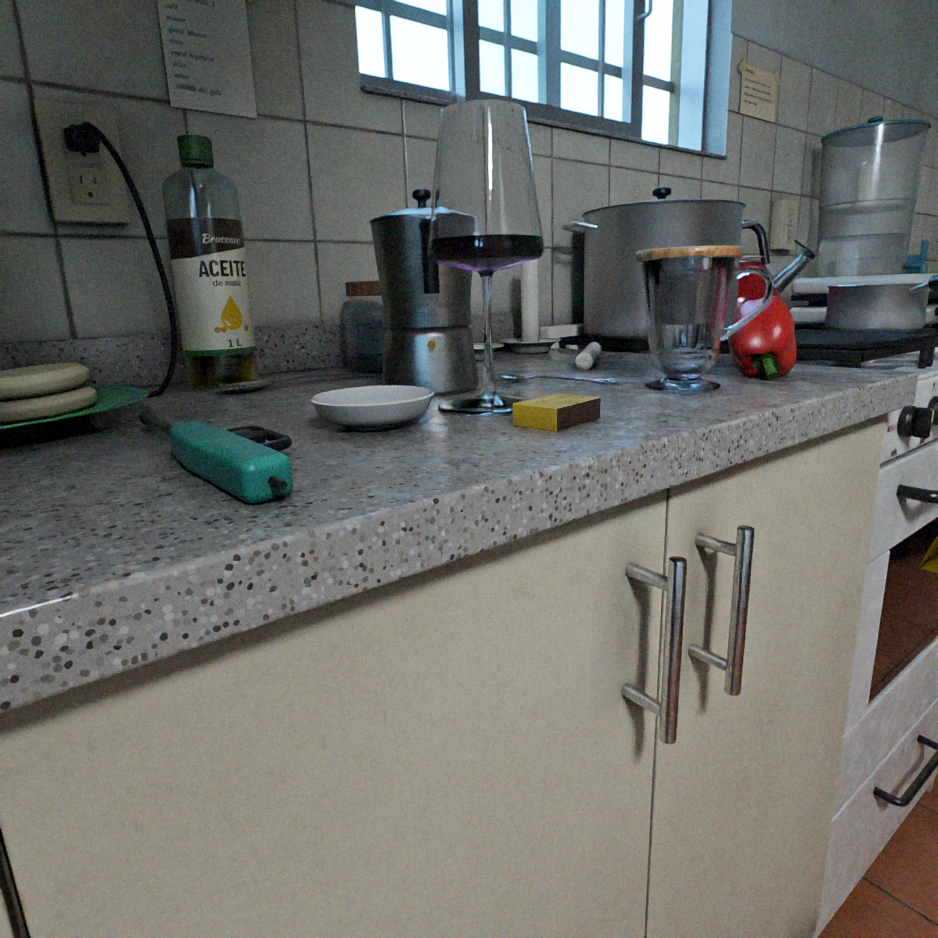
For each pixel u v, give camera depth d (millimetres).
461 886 385
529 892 429
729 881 638
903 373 642
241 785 281
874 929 956
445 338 582
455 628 344
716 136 1376
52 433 472
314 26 793
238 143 763
